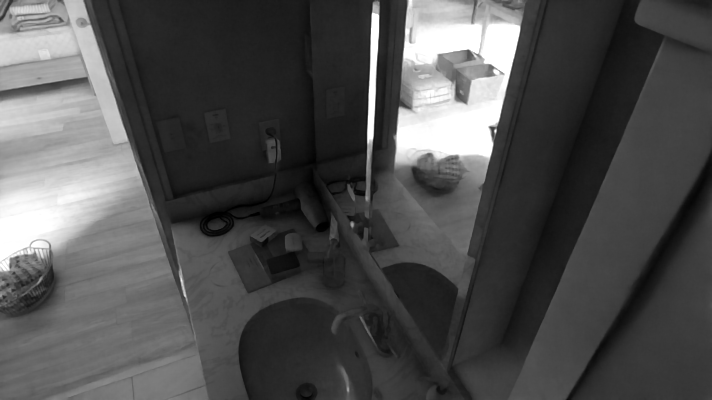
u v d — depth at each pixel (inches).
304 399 52.38
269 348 56.14
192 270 58.59
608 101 21.81
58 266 103.85
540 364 17.88
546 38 19.11
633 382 14.20
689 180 10.83
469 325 31.33
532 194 25.31
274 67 58.93
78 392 80.96
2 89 153.73
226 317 53.17
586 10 19.11
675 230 11.75
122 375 83.67
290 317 57.09
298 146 67.45
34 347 87.83
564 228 26.49
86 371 84.27
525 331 32.31
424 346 47.27
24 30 150.86
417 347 49.07
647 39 19.32
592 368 15.71
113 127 138.82
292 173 68.80
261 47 56.73
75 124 151.76
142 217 117.01
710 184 10.67
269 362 55.25
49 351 87.25
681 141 10.78
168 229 66.20
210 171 63.90
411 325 49.11
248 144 63.88
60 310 94.60
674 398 12.95
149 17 49.75
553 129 22.77
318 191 70.06
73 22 118.84
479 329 32.32
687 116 10.51
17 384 81.96
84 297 97.29
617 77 21.06
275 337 56.76
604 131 22.43
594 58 21.01
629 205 12.52
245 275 57.86
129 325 92.15
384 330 51.31
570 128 23.29
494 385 38.01
